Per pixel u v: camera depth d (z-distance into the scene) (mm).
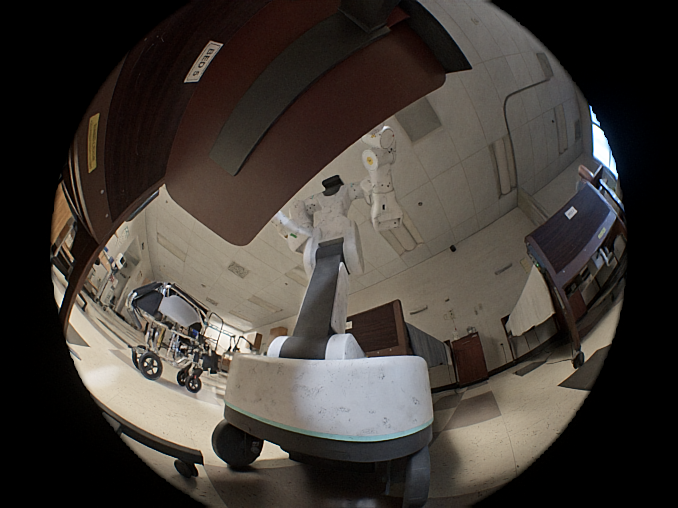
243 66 170
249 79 195
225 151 282
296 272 3957
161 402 246
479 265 2565
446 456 179
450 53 116
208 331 6706
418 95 222
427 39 120
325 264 610
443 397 1286
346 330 1221
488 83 967
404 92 222
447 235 3021
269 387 243
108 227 157
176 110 205
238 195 390
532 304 654
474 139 1672
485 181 2110
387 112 257
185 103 216
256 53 154
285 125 278
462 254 2952
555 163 1290
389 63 181
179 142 258
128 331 1243
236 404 220
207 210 418
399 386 205
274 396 228
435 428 464
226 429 198
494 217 2600
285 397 223
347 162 2160
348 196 926
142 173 233
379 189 572
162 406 222
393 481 95
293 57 163
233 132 256
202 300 5819
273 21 100
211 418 400
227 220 448
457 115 1491
